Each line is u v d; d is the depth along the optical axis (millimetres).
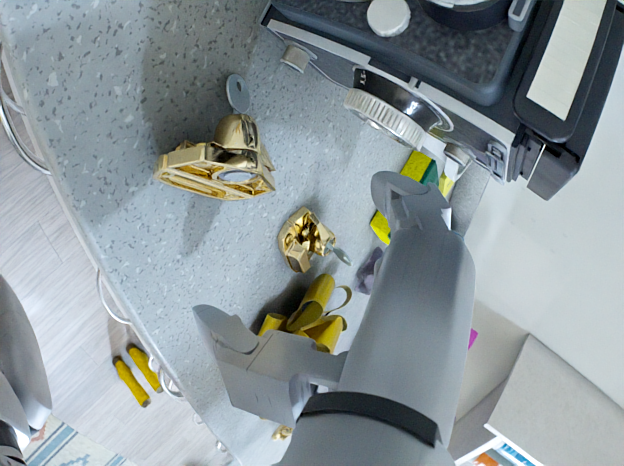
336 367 136
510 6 95
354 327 659
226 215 223
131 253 174
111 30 108
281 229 282
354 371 115
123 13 108
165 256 196
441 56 109
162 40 128
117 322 1451
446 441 111
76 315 1234
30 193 870
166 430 2277
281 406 140
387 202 217
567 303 717
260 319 334
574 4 88
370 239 472
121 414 1766
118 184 148
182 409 2320
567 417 706
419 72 126
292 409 139
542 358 800
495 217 756
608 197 536
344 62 152
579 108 90
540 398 740
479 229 805
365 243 464
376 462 83
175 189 178
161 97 144
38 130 105
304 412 103
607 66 92
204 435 2858
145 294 196
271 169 187
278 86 199
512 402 738
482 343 996
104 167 137
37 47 88
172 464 2635
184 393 292
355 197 366
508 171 153
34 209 905
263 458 660
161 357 239
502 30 100
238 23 153
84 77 109
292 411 139
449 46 108
